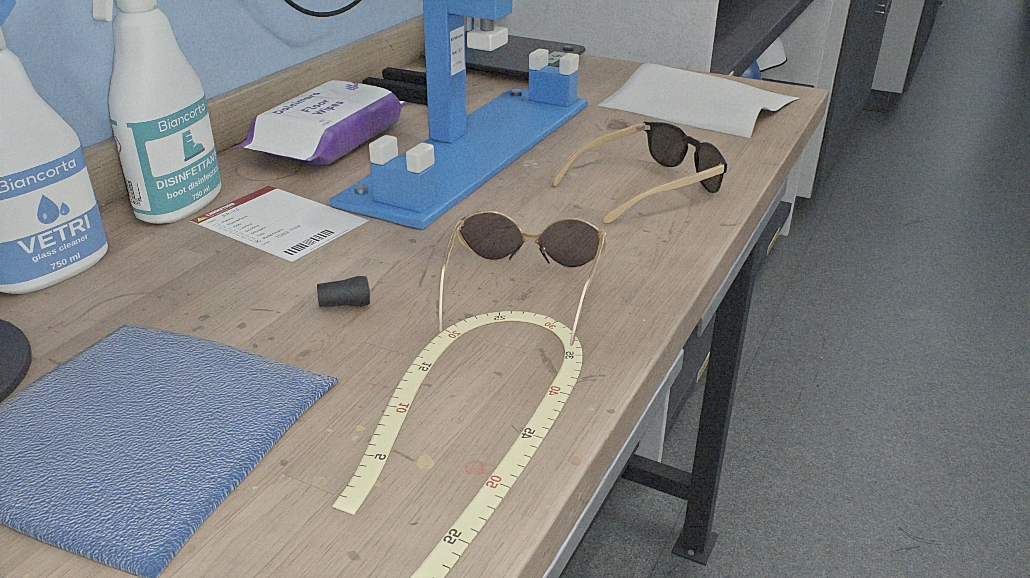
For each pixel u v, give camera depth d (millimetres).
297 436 596
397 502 543
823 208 2979
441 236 851
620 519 1741
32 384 636
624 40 1409
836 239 2784
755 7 1928
